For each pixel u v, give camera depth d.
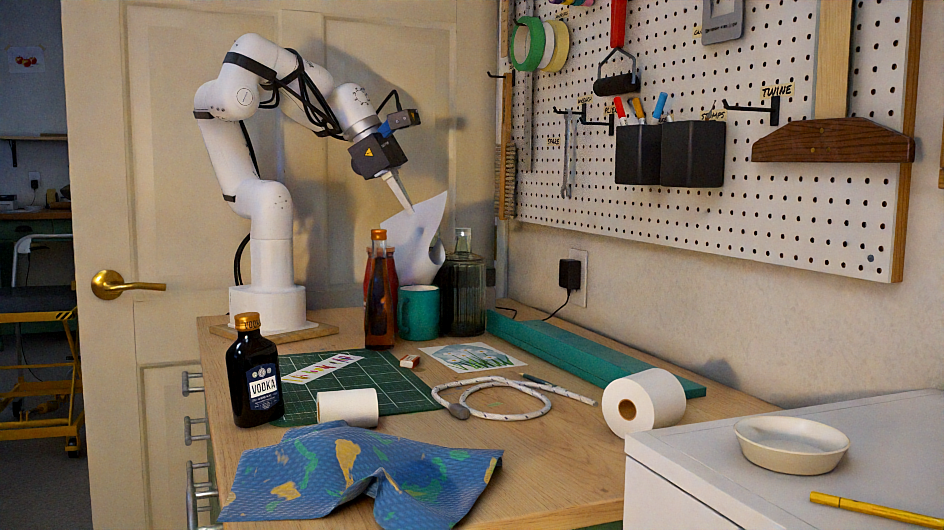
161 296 1.649
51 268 5.430
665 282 1.279
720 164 1.082
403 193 1.527
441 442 0.898
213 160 1.465
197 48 1.613
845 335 0.932
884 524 0.502
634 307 1.370
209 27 1.618
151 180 1.611
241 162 1.485
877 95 0.847
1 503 2.674
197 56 1.615
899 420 0.711
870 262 0.865
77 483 2.858
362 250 1.813
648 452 0.643
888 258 0.843
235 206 1.471
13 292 3.378
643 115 1.250
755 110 0.979
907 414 0.729
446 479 0.770
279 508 0.717
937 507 0.526
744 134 1.052
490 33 1.869
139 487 1.676
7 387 4.069
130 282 1.616
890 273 0.844
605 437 0.918
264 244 1.408
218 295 1.694
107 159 1.569
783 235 0.997
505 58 1.794
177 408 1.690
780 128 0.958
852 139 0.855
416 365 1.236
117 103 1.563
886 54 0.833
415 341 1.412
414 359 1.227
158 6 1.577
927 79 0.813
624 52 1.271
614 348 1.368
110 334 1.613
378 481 0.691
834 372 0.950
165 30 1.584
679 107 1.185
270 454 0.764
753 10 1.026
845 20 0.868
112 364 1.622
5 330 4.834
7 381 4.181
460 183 1.888
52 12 5.225
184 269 1.659
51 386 3.692
